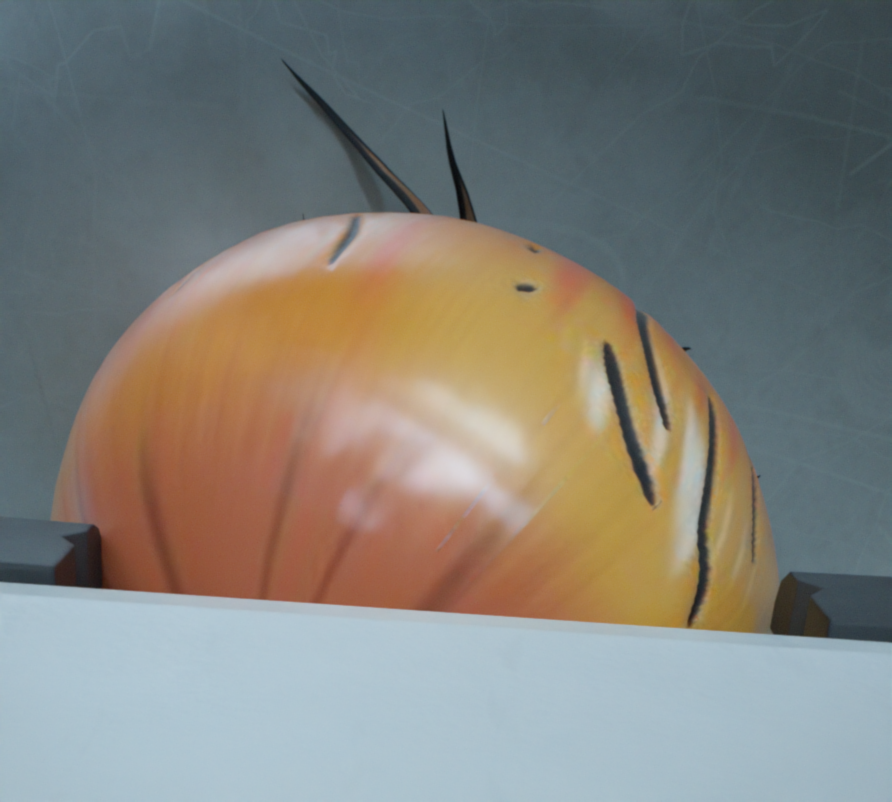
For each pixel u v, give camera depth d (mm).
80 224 161
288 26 159
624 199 174
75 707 61
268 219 166
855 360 188
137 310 166
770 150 176
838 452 192
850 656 74
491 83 166
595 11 166
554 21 165
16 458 169
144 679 65
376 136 165
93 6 154
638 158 173
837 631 113
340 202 167
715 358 184
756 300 182
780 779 59
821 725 65
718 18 169
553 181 171
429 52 163
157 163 161
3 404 166
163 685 64
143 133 160
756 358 185
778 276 182
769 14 170
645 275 178
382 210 168
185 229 164
